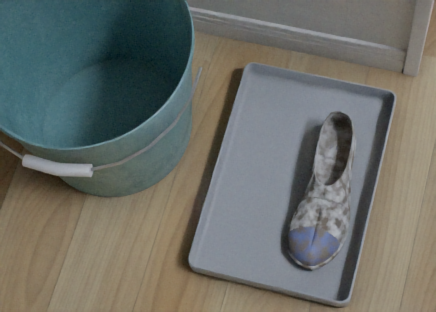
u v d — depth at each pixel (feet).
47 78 4.384
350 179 4.178
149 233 4.206
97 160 3.716
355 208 4.161
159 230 4.208
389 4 3.941
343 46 4.322
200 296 4.079
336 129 4.269
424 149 4.247
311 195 4.047
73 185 4.216
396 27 4.090
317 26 4.261
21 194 4.329
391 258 4.072
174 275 4.124
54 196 4.311
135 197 4.276
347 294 4.016
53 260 4.196
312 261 4.003
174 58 4.269
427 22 3.938
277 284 4.062
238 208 4.207
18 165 4.385
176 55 4.220
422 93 4.351
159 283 4.116
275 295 4.053
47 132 4.421
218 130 4.367
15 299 4.143
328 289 4.036
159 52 4.360
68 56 4.404
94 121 4.422
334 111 4.157
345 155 4.214
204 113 4.405
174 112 3.757
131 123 4.403
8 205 4.314
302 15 4.209
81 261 4.184
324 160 4.215
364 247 4.101
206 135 4.362
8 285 4.170
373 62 4.382
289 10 4.200
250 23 4.363
